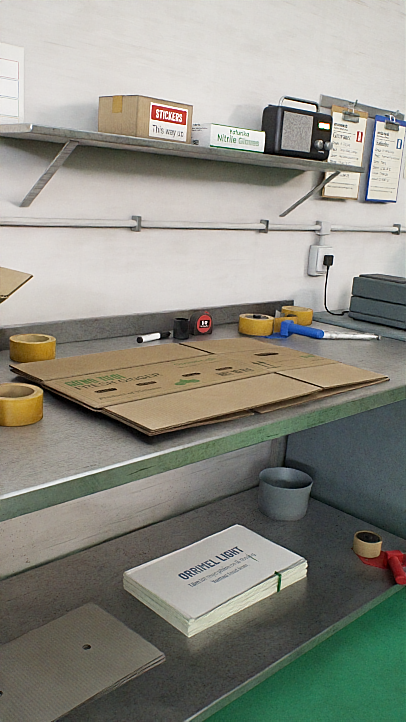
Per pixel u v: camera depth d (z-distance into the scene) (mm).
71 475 1021
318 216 2542
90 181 1829
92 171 1827
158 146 1659
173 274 2109
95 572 1918
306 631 1726
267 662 1602
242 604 1795
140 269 2014
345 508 2518
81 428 1217
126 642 1622
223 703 1487
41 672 1503
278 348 1897
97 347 1815
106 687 1472
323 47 2352
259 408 1388
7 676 1483
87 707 1425
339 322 2442
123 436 1193
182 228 2092
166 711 1430
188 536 2153
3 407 1190
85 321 1865
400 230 2910
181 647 1632
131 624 1703
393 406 2324
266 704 1776
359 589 1929
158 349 1740
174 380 1471
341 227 2612
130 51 1825
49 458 1077
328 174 2466
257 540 2056
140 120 1655
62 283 1840
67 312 1872
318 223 2528
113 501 2147
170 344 1808
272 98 2236
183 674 1542
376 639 2072
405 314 2350
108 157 1851
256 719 1723
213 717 1720
